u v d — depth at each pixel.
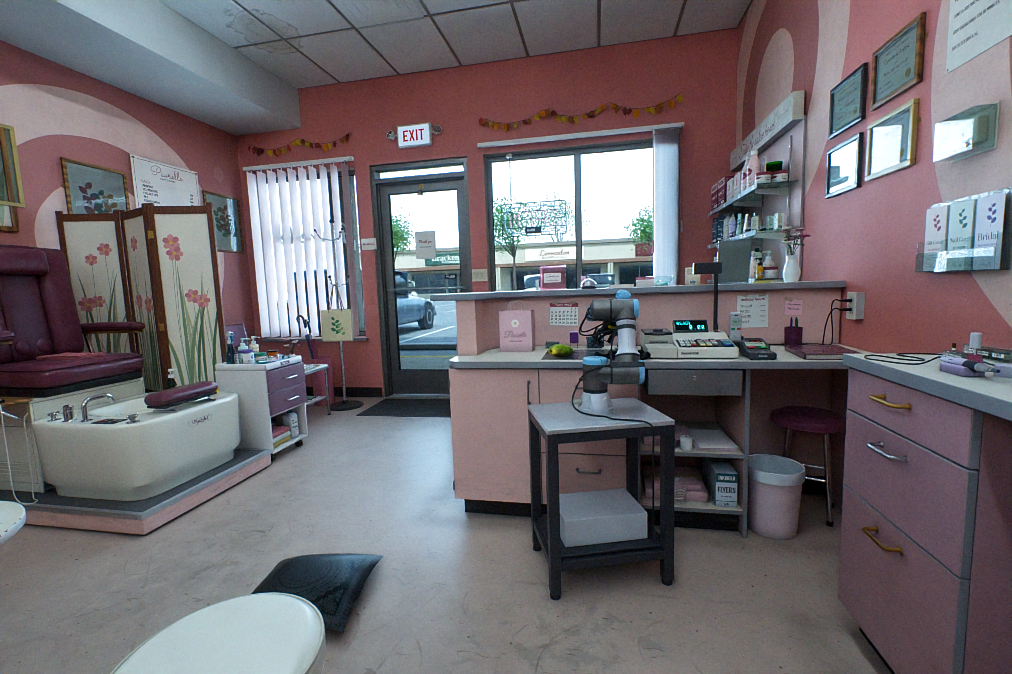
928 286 1.593
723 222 3.517
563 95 4.006
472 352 2.221
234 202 4.651
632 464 1.898
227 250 4.541
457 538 1.998
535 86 4.045
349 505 2.342
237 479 2.638
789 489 1.861
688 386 1.868
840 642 1.361
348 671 1.319
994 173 1.323
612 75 3.907
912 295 1.675
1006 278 1.288
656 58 3.823
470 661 1.339
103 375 2.591
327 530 2.104
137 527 2.099
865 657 1.305
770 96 3.015
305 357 4.823
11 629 1.538
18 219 2.921
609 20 3.499
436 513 2.227
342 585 1.556
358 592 1.576
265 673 0.719
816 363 1.756
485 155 4.242
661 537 1.641
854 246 2.049
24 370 2.342
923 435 1.023
